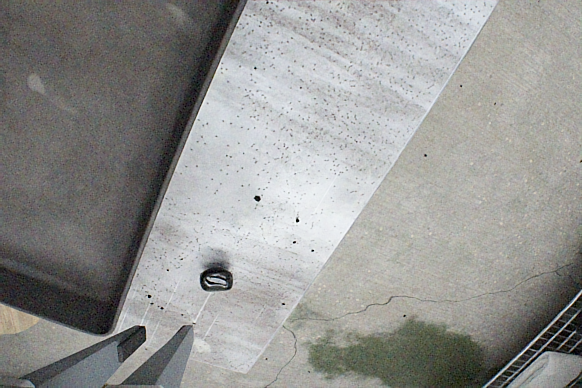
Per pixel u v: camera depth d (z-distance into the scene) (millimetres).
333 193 333
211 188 324
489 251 1505
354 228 1408
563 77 1187
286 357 1709
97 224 328
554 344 1848
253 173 320
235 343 411
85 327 338
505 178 1353
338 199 336
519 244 1502
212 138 304
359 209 342
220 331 401
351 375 1803
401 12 268
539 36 1121
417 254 1484
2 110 276
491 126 1256
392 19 270
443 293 1592
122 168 306
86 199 316
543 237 1496
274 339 1649
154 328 394
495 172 1339
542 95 1214
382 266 1499
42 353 1634
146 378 114
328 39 275
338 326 1637
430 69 288
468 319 1683
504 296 1635
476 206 1400
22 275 342
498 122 1251
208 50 264
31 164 298
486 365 1865
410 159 1295
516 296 1642
